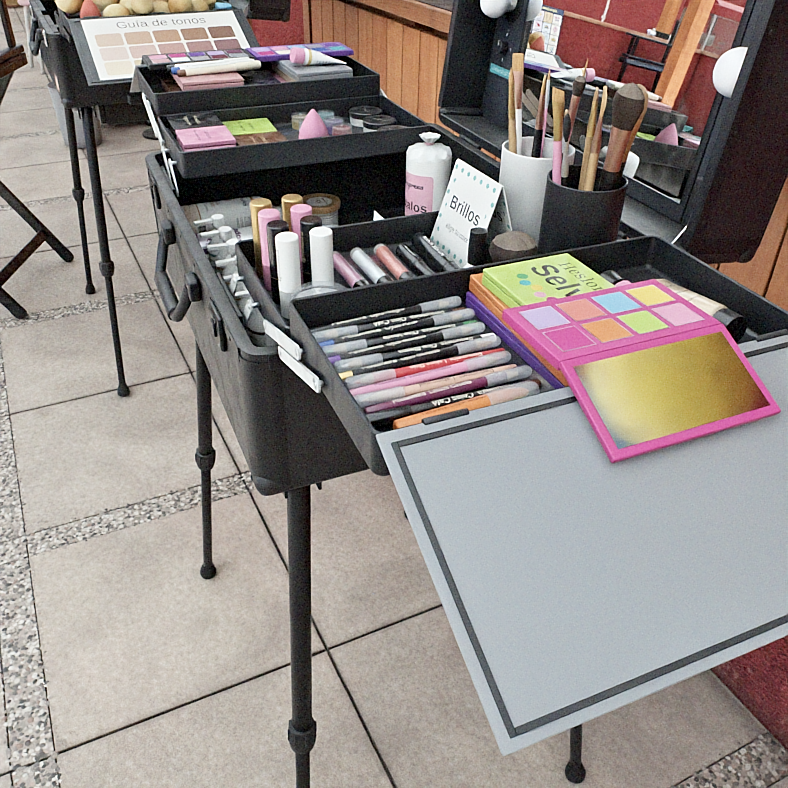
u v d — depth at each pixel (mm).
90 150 1844
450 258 743
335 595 1583
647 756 1305
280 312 682
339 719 1355
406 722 1352
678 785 1266
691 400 481
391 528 1743
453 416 454
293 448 708
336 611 1549
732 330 581
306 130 1015
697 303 604
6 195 2695
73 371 2247
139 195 3411
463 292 637
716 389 489
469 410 500
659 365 491
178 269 968
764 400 492
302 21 2506
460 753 1306
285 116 1149
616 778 1273
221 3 1612
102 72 1398
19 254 2604
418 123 1090
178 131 1018
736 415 481
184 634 1497
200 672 1427
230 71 1141
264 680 1416
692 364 496
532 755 1305
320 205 1146
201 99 1096
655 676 394
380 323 594
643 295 553
